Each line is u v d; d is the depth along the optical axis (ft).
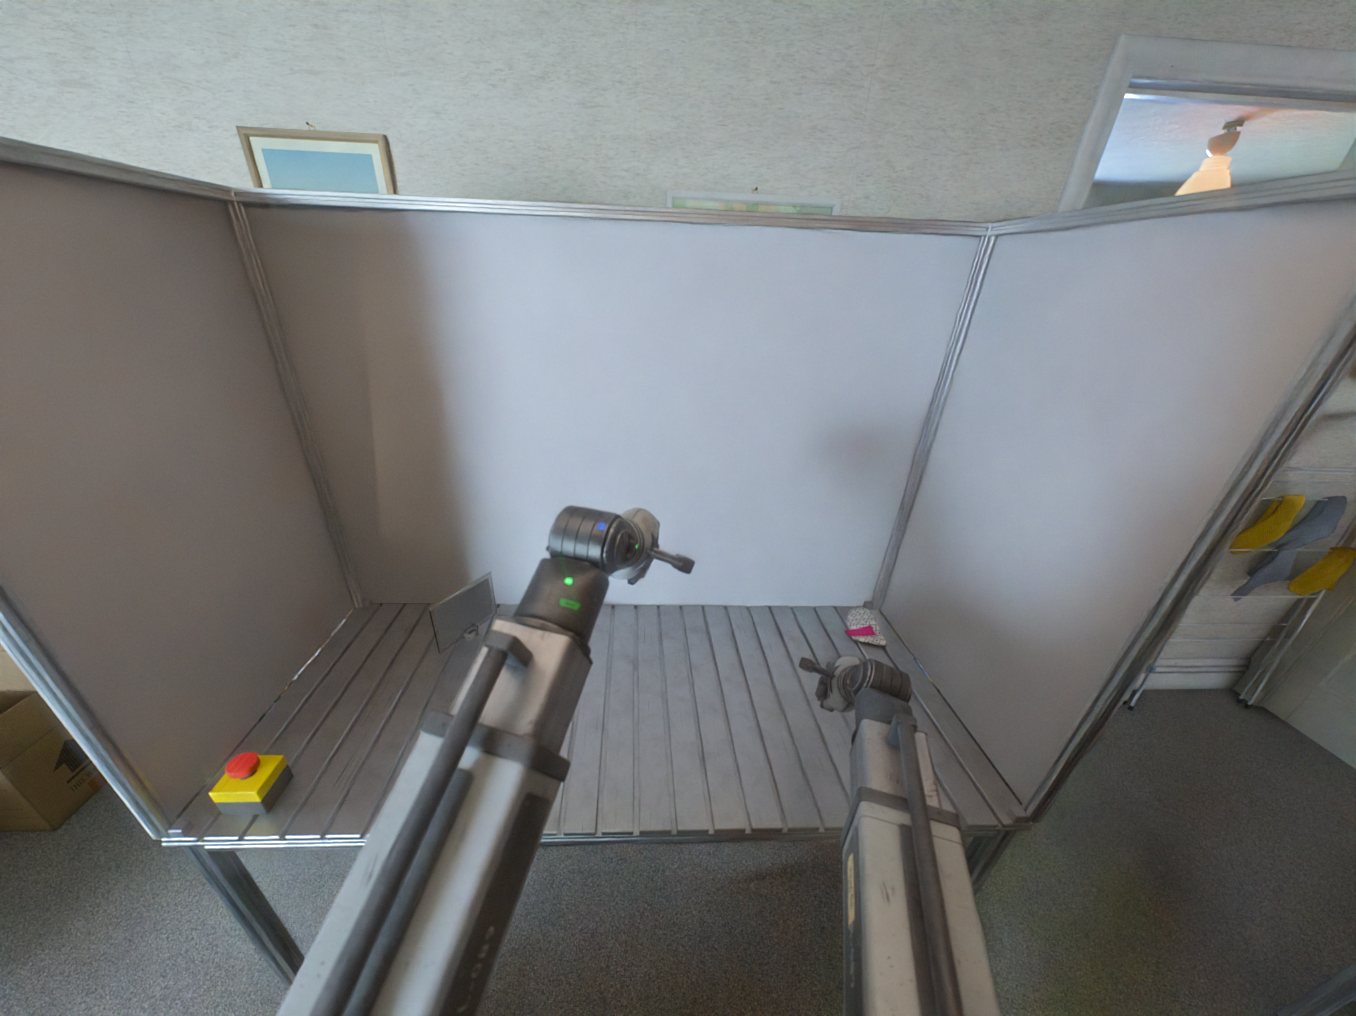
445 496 3.675
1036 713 2.622
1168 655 7.090
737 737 3.033
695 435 3.525
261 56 3.628
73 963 4.054
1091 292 2.336
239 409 2.845
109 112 3.735
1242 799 5.767
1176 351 1.967
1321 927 4.613
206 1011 3.824
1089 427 2.337
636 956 4.230
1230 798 5.773
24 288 1.836
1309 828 5.478
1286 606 6.748
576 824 2.518
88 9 3.470
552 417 3.423
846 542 4.005
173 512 2.443
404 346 3.167
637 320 3.147
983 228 2.933
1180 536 1.944
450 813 1.009
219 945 4.195
